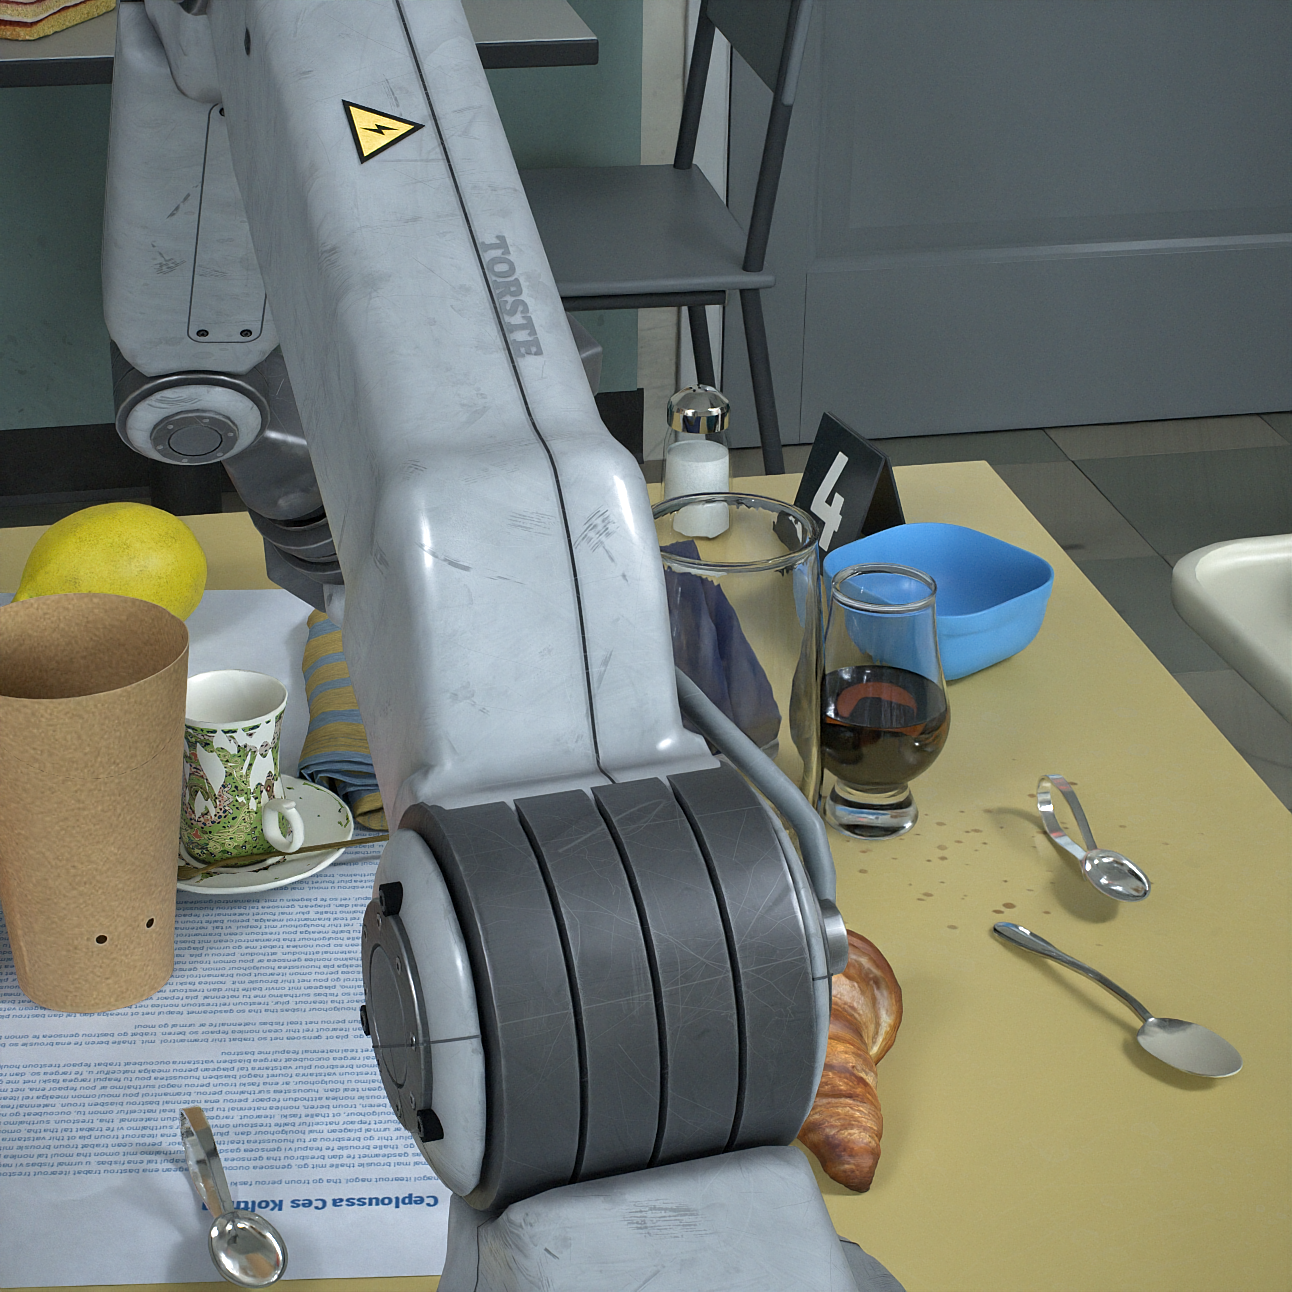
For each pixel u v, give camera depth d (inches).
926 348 142.47
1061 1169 39.88
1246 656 54.37
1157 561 131.41
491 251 22.86
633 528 21.66
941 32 135.54
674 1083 20.28
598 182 122.64
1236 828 48.85
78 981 42.69
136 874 42.13
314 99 23.45
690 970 20.19
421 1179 39.39
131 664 43.55
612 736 21.57
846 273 139.75
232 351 33.84
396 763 22.45
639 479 21.89
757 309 112.46
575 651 21.45
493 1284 20.76
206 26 28.07
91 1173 39.39
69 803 41.01
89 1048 42.17
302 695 52.82
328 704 50.45
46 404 133.36
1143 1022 42.86
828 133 136.83
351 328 22.50
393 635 21.95
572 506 21.54
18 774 40.83
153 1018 42.93
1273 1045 42.80
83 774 40.80
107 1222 38.40
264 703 46.84
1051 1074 42.01
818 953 20.74
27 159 128.17
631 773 21.38
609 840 20.52
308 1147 40.02
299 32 23.80
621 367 138.85
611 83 132.51
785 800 22.36
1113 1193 39.40
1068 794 47.70
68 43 97.68
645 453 141.54
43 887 41.83
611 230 116.42
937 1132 40.64
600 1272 20.01
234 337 33.60
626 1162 20.64
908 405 143.64
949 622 52.32
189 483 117.77
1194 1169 39.93
